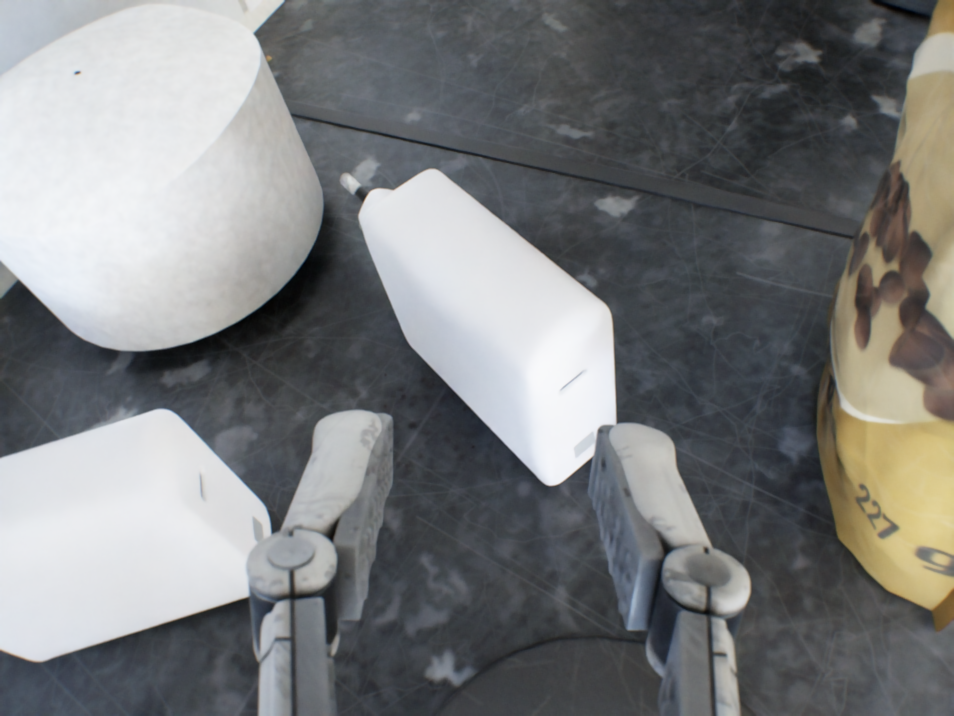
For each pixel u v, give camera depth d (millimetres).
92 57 228
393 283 199
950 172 118
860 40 296
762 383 220
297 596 100
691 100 291
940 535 160
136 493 156
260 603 102
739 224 254
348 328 254
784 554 192
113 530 158
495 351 166
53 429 249
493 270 173
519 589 197
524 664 181
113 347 252
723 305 237
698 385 223
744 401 218
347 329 254
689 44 310
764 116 280
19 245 211
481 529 208
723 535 197
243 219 231
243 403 243
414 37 341
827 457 197
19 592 166
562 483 212
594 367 177
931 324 126
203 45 233
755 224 253
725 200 259
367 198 215
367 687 189
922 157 128
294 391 243
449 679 188
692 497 204
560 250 259
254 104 223
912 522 161
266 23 366
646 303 242
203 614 206
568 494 210
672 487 126
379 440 133
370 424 135
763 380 220
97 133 211
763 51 301
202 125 212
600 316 166
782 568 190
